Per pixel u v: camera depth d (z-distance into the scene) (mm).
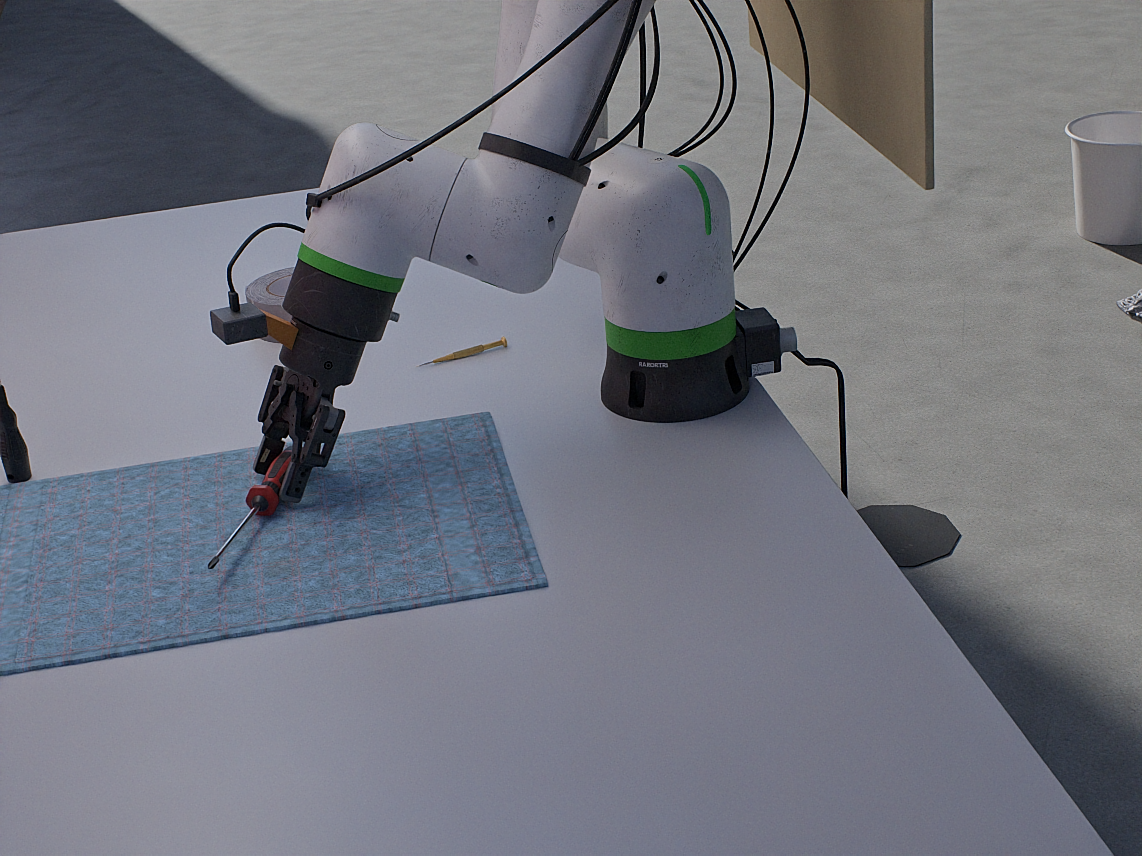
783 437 1917
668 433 1948
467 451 1941
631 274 1923
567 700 1522
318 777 1456
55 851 1400
